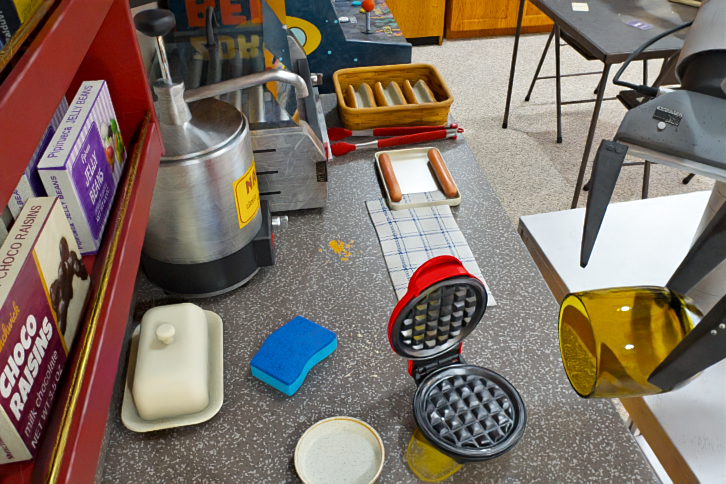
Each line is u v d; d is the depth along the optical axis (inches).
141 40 48.12
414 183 44.79
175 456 28.00
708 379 32.64
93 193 20.33
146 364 29.07
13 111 12.22
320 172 40.24
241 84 31.34
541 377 31.09
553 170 112.88
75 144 19.09
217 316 33.97
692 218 43.60
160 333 29.55
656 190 107.27
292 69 53.05
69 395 14.06
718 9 18.72
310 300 35.73
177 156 29.94
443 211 41.82
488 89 139.75
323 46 60.39
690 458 29.08
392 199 42.43
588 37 87.58
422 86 54.01
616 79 19.83
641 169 112.59
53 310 15.95
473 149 119.24
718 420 30.67
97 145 21.16
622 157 18.79
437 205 42.26
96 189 20.66
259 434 28.81
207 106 33.86
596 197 18.74
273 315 34.84
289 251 39.23
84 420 14.27
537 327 33.75
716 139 18.25
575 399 30.01
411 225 40.74
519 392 30.40
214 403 29.67
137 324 34.49
